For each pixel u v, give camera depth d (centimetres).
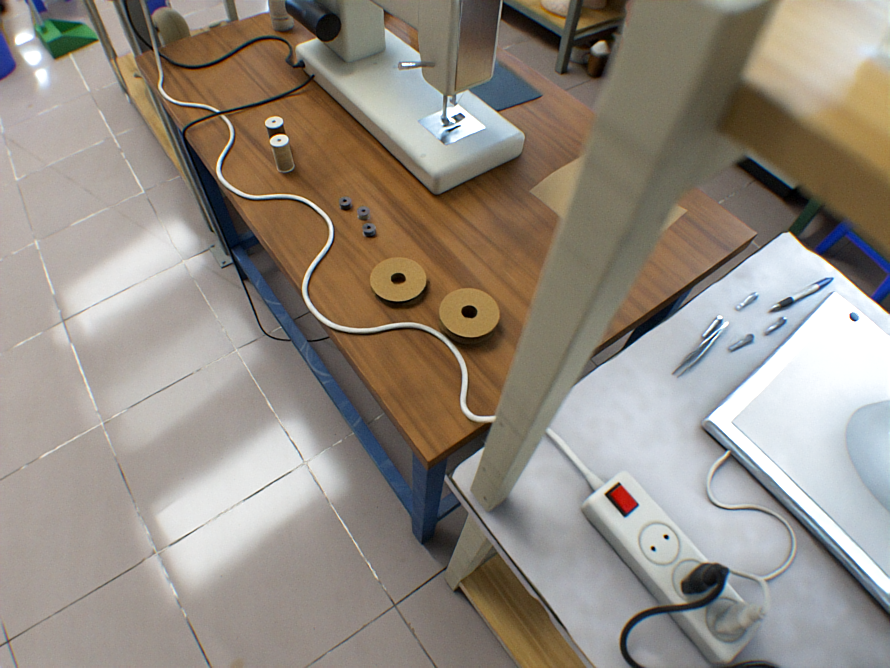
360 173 88.5
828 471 55.3
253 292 169.0
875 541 51.0
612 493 52.1
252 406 147.9
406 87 93.5
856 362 62.9
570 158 91.4
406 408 65.8
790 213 192.8
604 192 19.0
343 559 126.7
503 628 103.4
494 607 105.5
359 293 75.2
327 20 88.6
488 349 70.5
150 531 129.0
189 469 137.9
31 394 148.4
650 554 49.6
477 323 69.3
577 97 228.0
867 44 17.6
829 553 52.6
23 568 122.4
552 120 97.1
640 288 76.3
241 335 160.3
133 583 122.1
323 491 135.6
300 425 145.1
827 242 177.4
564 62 232.2
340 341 70.9
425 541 128.0
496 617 104.5
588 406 61.9
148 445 141.1
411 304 74.3
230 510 132.4
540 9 236.3
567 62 233.4
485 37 71.8
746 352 66.1
